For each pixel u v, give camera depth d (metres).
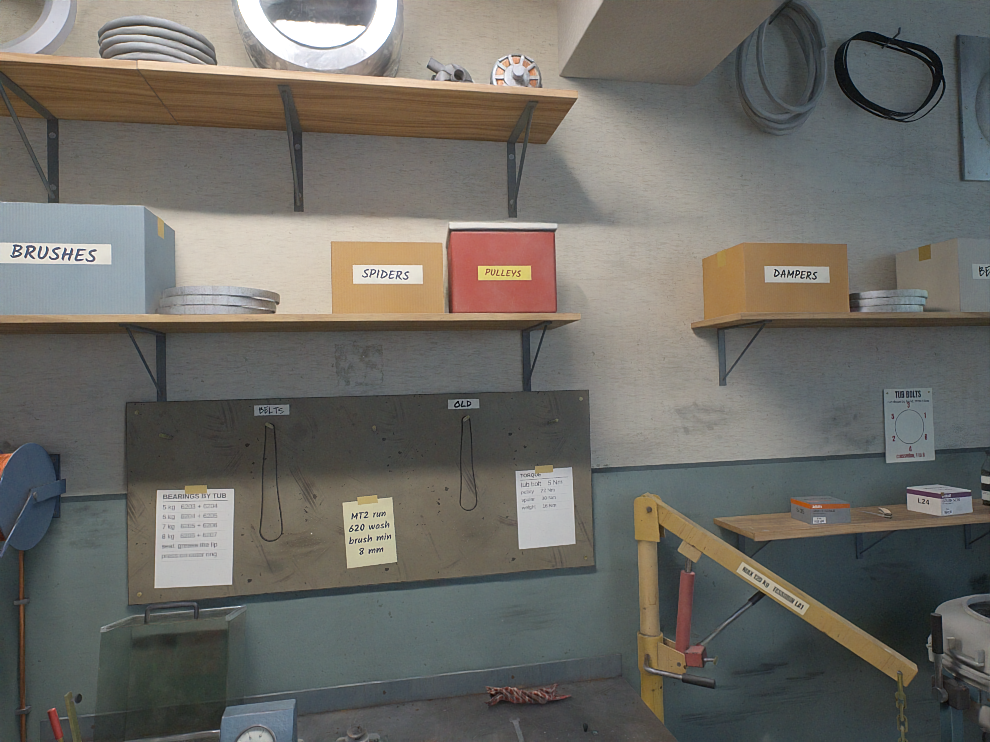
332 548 1.867
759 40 2.087
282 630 1.848
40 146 1.760
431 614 1.934
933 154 2.340
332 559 1.866
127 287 1.546
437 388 1.957
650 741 1.643
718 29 1.809
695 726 2.092
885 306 1.947
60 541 1.742
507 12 2.035
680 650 1.896
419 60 1.975
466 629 1.953
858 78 2.286
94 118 1.768
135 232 1.553
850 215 2.264
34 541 1.592
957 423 2.327
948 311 2.065
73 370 1.760
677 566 2.096
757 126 2.160
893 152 2.307
